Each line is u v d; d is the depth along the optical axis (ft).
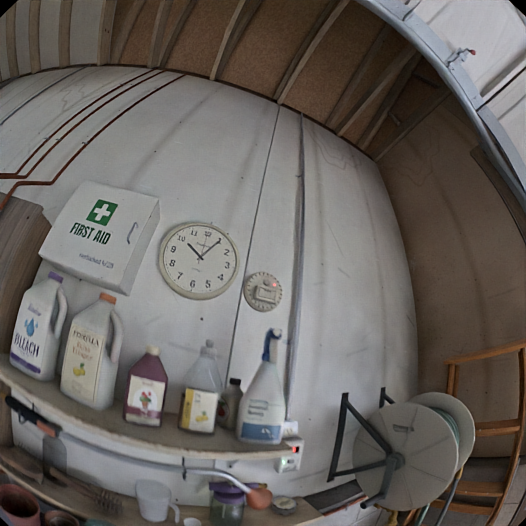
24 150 1.267
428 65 2.870
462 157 2.504
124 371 1.315
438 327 2.683
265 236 2.416
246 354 1.815
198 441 0.935
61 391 0.742
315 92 4.830
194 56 3.768
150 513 0.625
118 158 1.979
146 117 2.423
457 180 2.686
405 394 2.435
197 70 4.150
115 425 0.749
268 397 1.210
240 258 2.175
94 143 1.885
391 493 0.819
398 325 2.890
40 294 0.870
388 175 4.820
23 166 1.221
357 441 1.565
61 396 0.698
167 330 1.614
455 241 2.703
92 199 1.354
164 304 1.687
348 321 2.457
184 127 2.635
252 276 2.063
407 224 3.973
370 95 3.518
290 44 3.640
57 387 0.770
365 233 3.374
